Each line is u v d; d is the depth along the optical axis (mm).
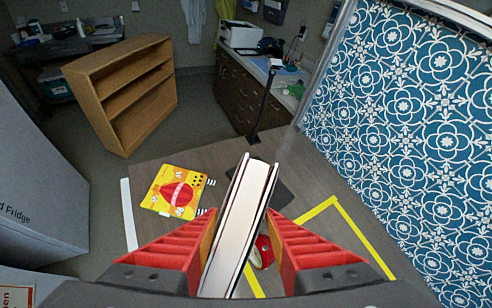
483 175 306
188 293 66
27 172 630
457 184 366
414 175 474
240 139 800
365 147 620
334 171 766
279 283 437
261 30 1592
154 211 515
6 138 535
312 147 851
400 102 469
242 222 139
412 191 487
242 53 1536
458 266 368
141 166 614
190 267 73
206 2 2099
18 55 1126
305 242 97
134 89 1509
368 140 602
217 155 715
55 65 1695
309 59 1505
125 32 1901
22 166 605
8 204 480
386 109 515
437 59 350
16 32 1206
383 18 435
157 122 1881
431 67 368
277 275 451
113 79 1252
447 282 395
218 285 120
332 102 707
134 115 1815
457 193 367
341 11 513
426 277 460
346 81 622
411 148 469
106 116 1160
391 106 498
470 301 325
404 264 504
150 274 61
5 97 549
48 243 688
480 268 311
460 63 306
